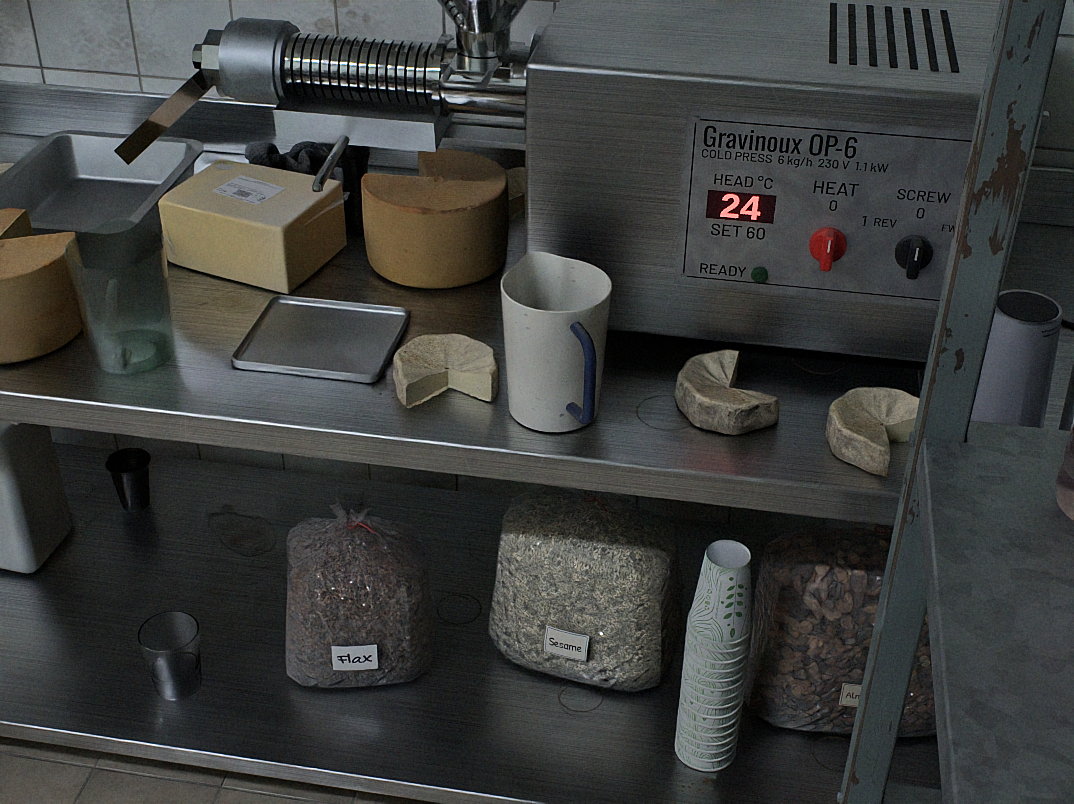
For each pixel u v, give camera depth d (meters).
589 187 1.440
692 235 1.450
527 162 1.439
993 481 1.003
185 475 2.277
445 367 1.482
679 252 1.463
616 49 1.409
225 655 1.935
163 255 1.734
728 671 1.671
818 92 1.341
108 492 2.237
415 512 2.204
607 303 1.365
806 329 1.488
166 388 1.485
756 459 1.392
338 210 1.717
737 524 2.226
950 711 0.817
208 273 1.691
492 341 1.573
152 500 2.221
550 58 1.385
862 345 1.487
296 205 1.653
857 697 1.767
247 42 1.544
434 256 1.633
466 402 1.470
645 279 1.489
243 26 1.554
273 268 1.639
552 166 1.434
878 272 1.435
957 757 0.787
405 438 1.416
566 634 1.845
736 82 1.350
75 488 2.245
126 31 1.933
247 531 2.160
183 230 1.669
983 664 0.849
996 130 0.908
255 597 2.035
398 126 1.539
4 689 1.876
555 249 1.488
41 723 1.827
